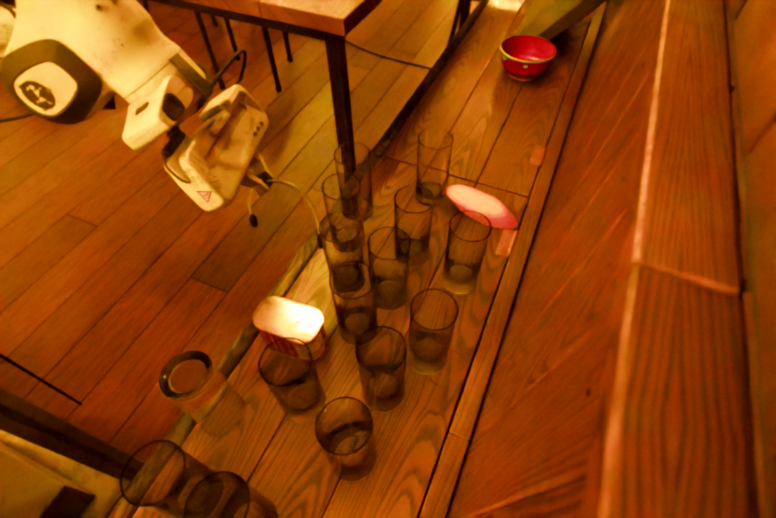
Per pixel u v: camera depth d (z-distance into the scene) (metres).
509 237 0.859
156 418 1.087
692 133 0.340
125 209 1.512
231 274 1.350
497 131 1.063
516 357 0.565
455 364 0.700
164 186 1.581
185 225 1.469
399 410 0.656
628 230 0.299
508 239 0.856
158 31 0.497
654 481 0.192
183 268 1.362
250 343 0.723
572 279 0.450
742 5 0.435
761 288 0.239
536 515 0.291
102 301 1.289
